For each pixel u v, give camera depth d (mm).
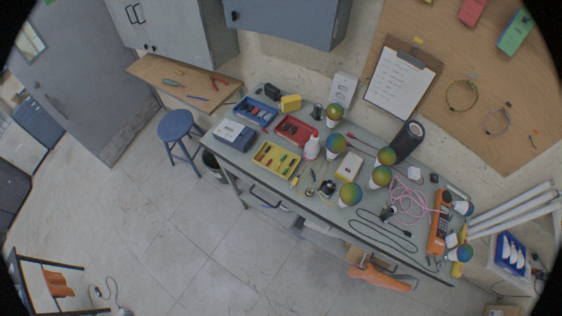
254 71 799
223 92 855
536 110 200
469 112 370
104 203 1389
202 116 1510
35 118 1262
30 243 1011
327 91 678
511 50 173
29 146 1298
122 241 1240
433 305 991
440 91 398
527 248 415
